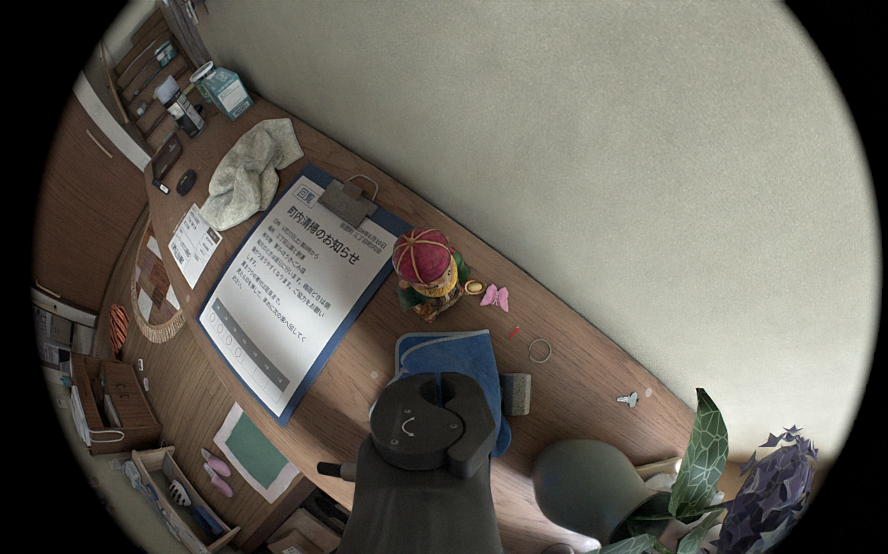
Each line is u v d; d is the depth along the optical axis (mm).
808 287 54
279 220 327
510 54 116
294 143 372
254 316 286
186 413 862
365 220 335
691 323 178
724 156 75
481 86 149
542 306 322
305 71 245
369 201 340
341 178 357
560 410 285
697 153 87
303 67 239
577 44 88
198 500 589
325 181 350
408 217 345
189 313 277
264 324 284
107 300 906
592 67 94
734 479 244
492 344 305
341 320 296
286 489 846
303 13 147
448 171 265
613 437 274
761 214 73
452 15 108
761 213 72
